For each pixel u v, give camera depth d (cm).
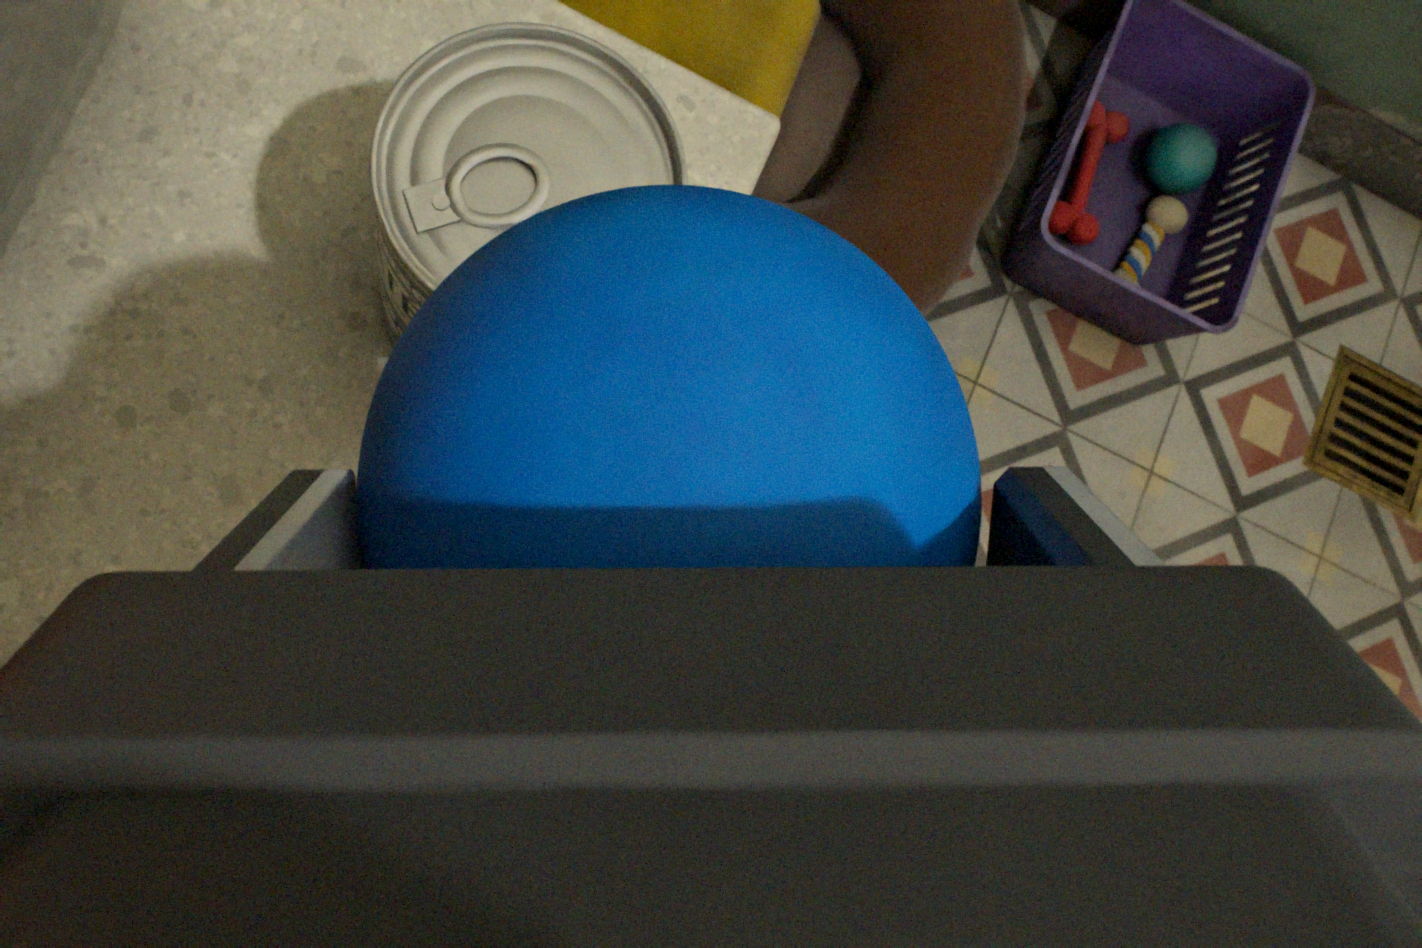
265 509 14.6
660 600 9.5
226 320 39.8
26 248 38.9
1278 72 127.2
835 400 14.1
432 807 7.7
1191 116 137.1
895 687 8.5
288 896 7.0
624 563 13.5
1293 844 7.5
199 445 39.1
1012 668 8.7
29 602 37.5
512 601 9.5
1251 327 135.8
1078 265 119.6
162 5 40.9
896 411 14.6
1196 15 124.8
